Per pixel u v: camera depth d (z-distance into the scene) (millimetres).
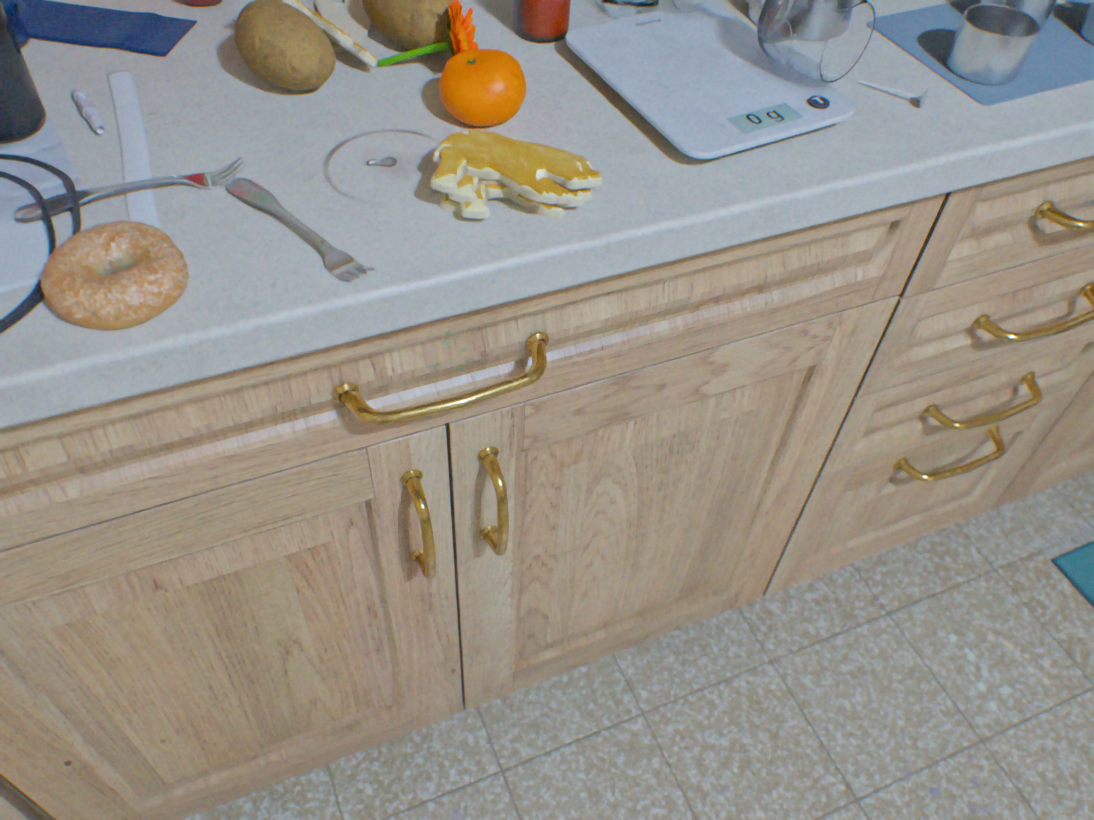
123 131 698
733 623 1457
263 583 827
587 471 907
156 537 721
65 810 987
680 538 1104
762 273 787
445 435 772
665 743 1324
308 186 664
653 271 725
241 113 724
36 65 760
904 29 864
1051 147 768
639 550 1083
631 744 1321
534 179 630
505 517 822
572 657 1240
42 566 693
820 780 1298
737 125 708
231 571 795
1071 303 1071
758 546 1214
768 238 752
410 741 1311
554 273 641
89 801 994
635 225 649
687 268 738
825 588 1507
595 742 1321
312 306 581
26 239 611
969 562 1552
